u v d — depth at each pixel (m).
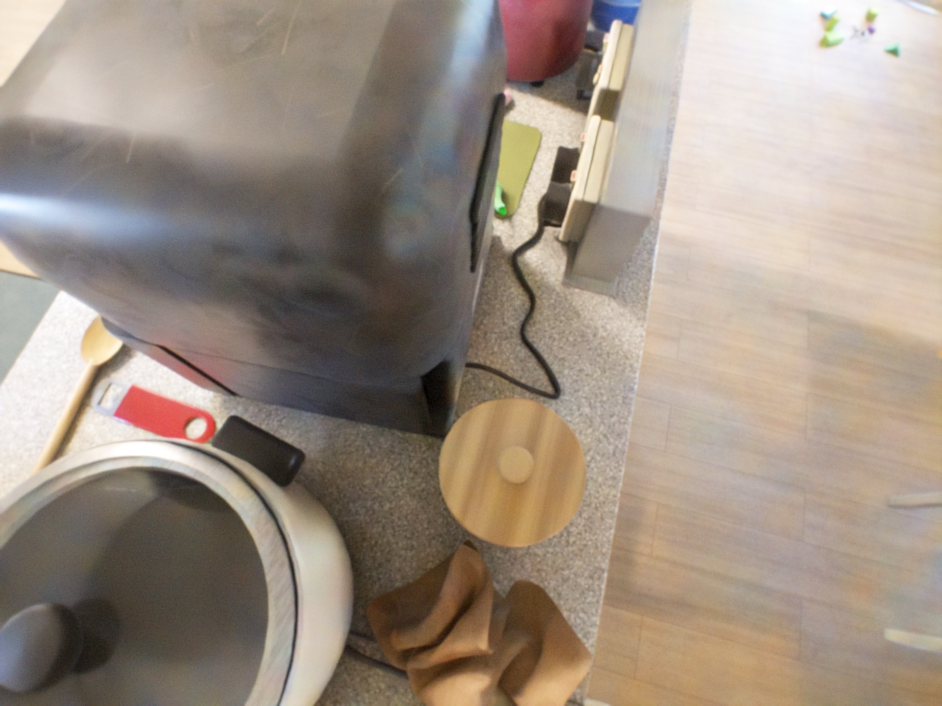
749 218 1.675
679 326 1.529
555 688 0.322
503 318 0.534
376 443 0.485
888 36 2.011
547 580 0.440
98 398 0.500
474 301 0.440
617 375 0.510
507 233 0.573
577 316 0.534
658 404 1.439
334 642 0.349
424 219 0.220
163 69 0.234
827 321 1.534
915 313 1.543
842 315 1.541
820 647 1.210
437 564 0.445
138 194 0.214
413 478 0.473
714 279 1.589
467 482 0.316
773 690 1.178
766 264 1.609
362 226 0.210
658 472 1.368
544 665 0.334
